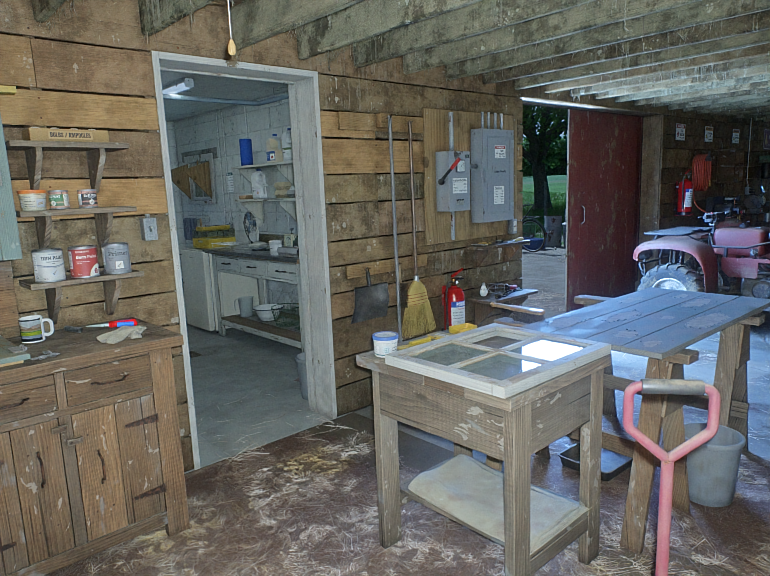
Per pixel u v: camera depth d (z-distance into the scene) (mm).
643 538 2208
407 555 2248
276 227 5832
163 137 2743
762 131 8521
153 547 2366
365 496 2690
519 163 4650
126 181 2657
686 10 2837
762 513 2443
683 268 5342
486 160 4167
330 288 3501
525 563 1856
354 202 3823
